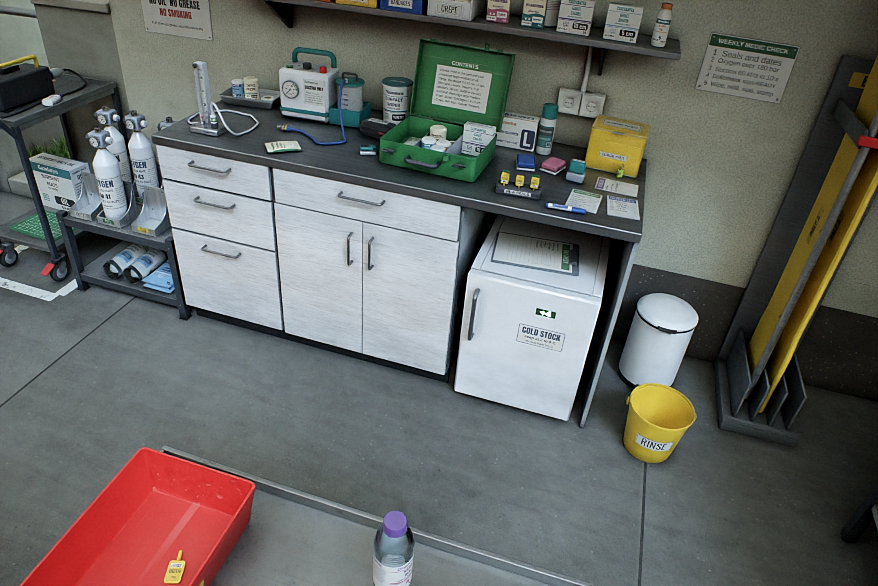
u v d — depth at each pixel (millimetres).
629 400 2294
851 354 2617
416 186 2076
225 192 2341
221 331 2775
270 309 2592
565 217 1971
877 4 1941
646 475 2277
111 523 987
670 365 2552
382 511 2073
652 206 2542
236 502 1035
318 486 2135
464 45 2421
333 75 2431
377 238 2233
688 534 2078
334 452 2263
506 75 2256
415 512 2079
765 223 2436
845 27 2004
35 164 3049
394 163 2192
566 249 2352
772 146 2276
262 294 2559
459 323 2549
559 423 2465
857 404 2677
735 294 2635
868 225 2317
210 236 2488
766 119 2233
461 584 983
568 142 2505
